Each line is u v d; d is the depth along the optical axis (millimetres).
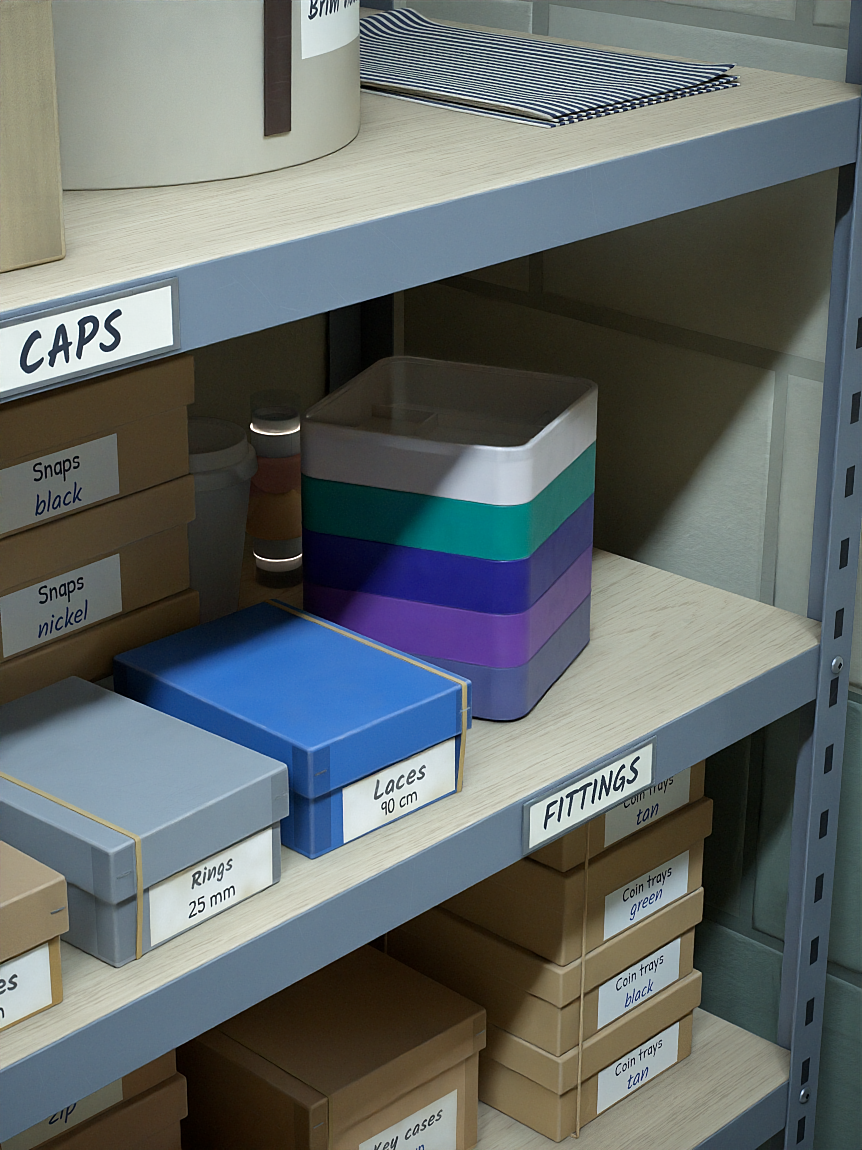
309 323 1795
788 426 1643
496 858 1356
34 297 1010
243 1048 1531
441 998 1586
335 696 1321
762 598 1703
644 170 1289
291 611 1430
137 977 1181
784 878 1761
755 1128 1674
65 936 1209
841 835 1712
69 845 1178
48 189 1049
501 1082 1643
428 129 1333
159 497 1404
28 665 1358
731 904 1806
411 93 1414
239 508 1557
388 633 1454
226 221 1134
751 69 1507
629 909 1603
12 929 1118
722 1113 1654
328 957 1266
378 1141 1535
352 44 1283
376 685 1335
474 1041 1575
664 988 1668
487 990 1622
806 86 1455
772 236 1609
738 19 1581
